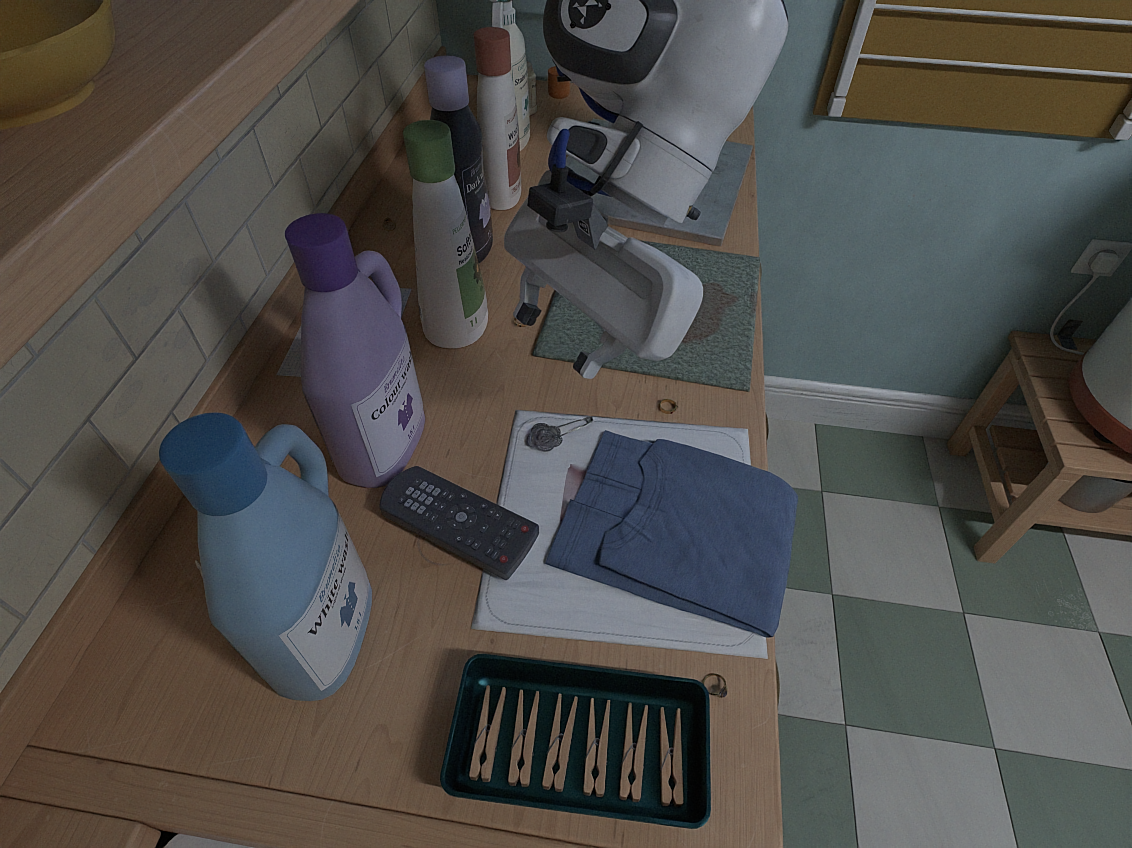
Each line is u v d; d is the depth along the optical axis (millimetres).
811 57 1270
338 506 714
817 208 1495
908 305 1649
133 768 551
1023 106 1262
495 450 764
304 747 562
